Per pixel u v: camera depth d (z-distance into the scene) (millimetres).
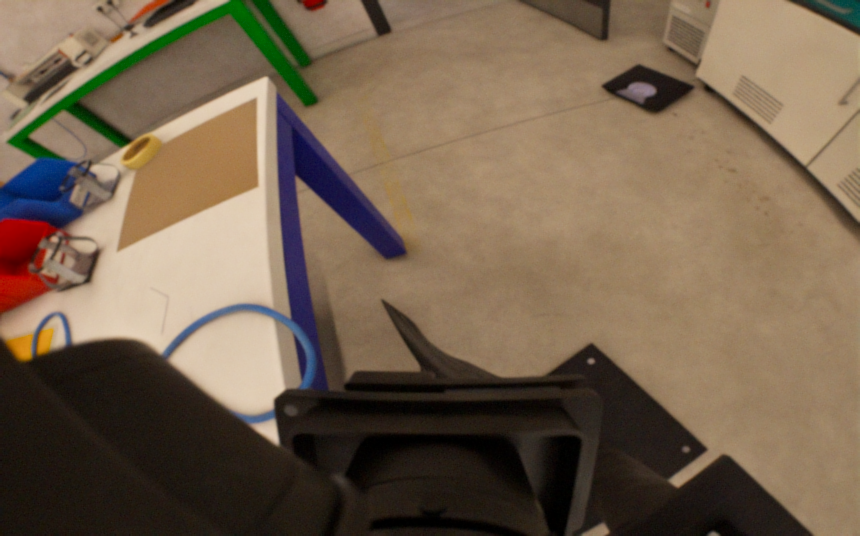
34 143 1753
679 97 1381
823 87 818
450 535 54
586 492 108
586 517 833
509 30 2012
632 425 927
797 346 877
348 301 1397
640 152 1359
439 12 2362
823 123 883
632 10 1850
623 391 982
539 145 1507
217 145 593
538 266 1261
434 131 1710
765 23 883
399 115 1838
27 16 1476
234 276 434
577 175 1388
